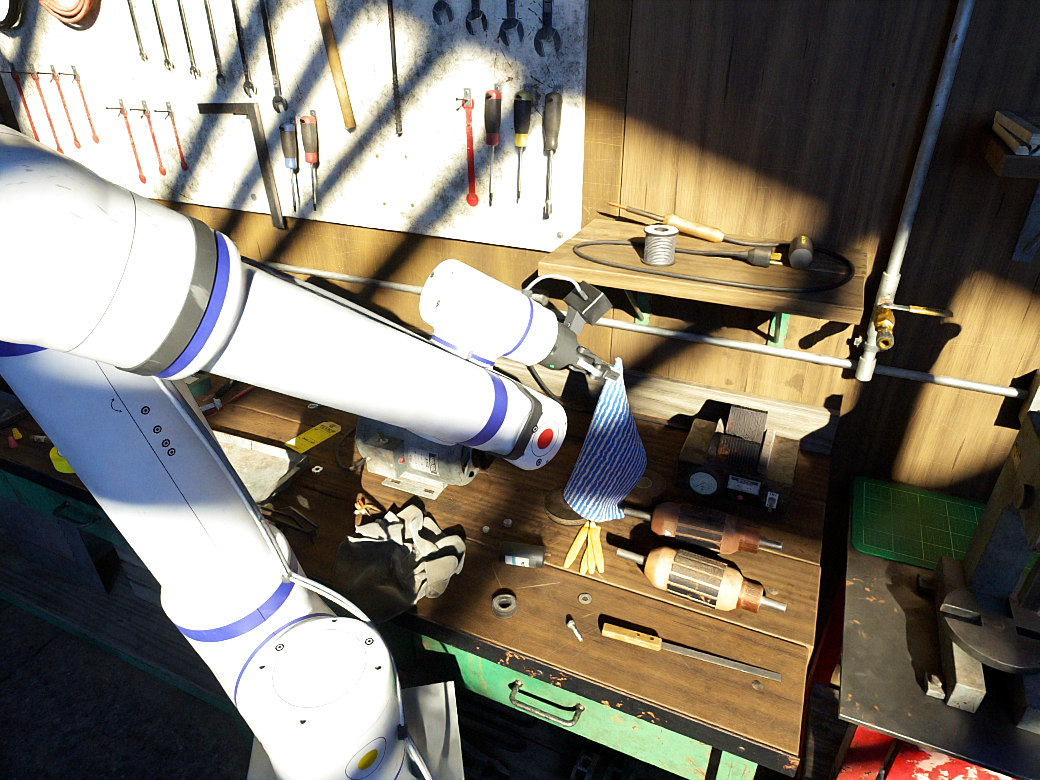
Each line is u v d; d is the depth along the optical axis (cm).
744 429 130.4
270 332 55.2
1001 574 103.7
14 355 55.5
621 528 122.1
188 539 71.1
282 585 81.6
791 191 122.5
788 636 100.9
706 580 102.4
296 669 75.8
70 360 57.0
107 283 44.0
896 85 108.6
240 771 174.2
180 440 66.9
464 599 107.9
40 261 40.7
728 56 116.6
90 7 164.8
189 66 163.3
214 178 177.0
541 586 110.1
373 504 128.6
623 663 97.1
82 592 199.1
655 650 99.0
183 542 71.0
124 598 197.0
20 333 43.2
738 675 95.2
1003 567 103.0
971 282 117.2
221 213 185.0
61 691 194.9
